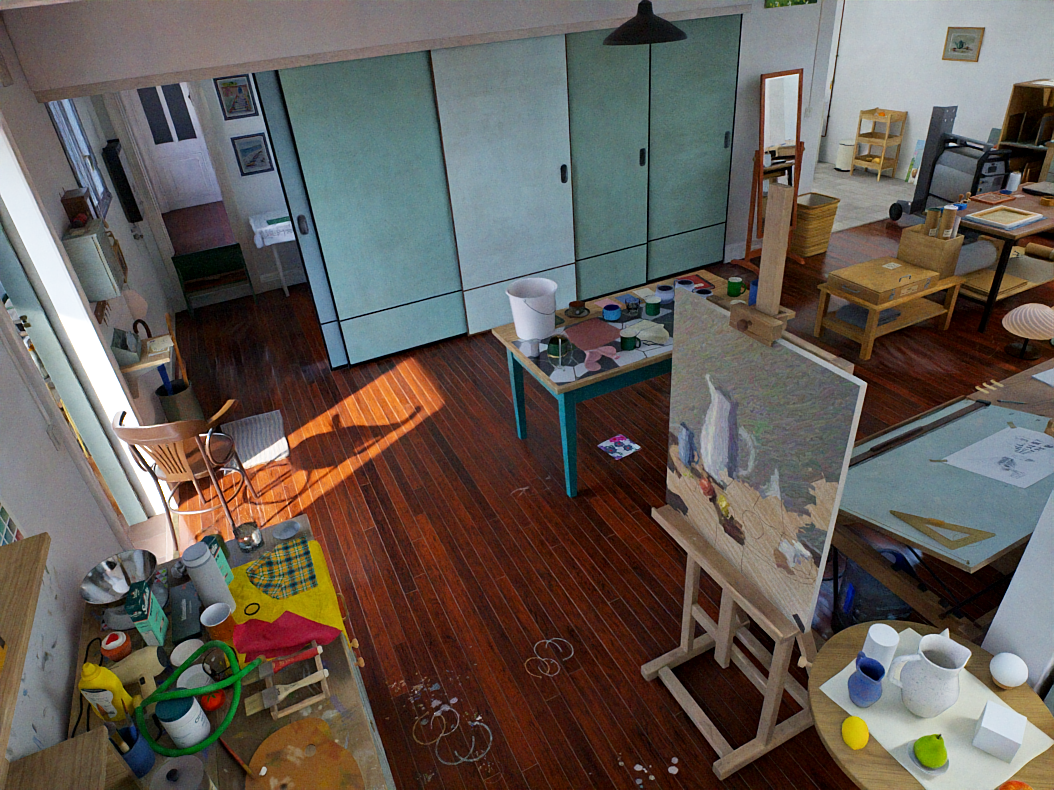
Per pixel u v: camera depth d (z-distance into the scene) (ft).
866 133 27.233
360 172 14.539
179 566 6.809
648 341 11.242
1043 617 5.198
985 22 22.317
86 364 10.598
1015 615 5.424
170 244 20.112
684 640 8.561
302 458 13.468
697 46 16.771
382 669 9.038
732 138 18.531
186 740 5.041
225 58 12.233
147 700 5.003
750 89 18.142
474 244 16.400
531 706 8.387
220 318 20.145
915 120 25.679
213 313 20.539
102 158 16.546
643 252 18.886
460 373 15.947
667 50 16.467
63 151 12.330
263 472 13.165
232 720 5.304
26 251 9.544
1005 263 14.604
